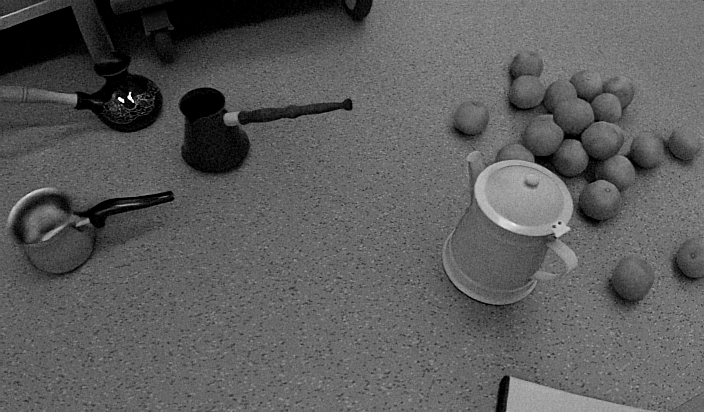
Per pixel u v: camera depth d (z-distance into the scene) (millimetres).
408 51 980
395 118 868
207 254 698
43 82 916
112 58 794
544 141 739
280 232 721
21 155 805
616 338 631
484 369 607
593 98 869
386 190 771
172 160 801
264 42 990
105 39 849
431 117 870
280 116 677
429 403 582
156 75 926
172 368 602
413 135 843
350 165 801
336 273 682
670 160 819
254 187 771
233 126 757
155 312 645
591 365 610
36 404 567
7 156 804
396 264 692
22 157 803
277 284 671
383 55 972
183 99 725
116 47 977
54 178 776
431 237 720
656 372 602
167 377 596
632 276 626
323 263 691
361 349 619
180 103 717
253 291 665
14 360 598
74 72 932
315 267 687
